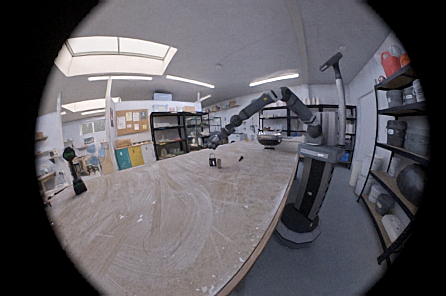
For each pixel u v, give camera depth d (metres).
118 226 0.121
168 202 0.269
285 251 0.583
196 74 2.007
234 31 0.854
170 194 0.313
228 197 0.310
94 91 0.875
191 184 0.392
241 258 0.118
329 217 0.775
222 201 0.291
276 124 3.415
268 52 1.294
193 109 2.732
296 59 1.342
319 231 0.539
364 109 1.073
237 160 0.686
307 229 0.579
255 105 0.518
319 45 0.785
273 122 3.475
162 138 2.376
